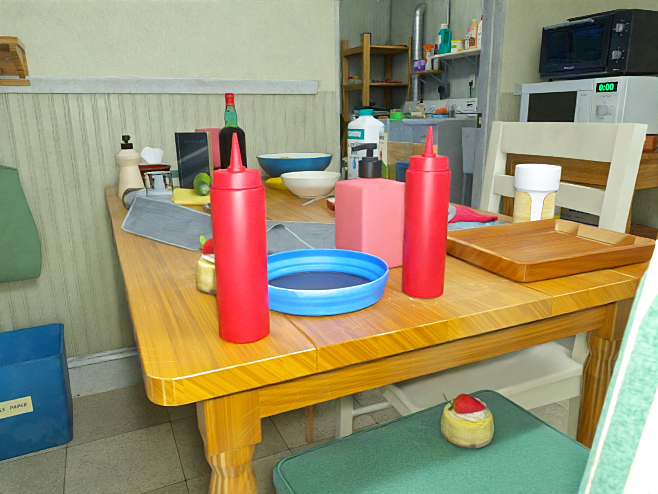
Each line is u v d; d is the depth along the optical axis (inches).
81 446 60.46
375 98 220.02
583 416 33.80
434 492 26.34
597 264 28.02
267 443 60.53
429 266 23.95
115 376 72.67
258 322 19.95
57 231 65.77
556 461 28.52
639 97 74.37
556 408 66.83
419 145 62.70
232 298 19.42
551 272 26.76
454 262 30.38
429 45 184.97
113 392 72.23
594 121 76.65
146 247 34.88
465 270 28.81
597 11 91.73
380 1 210.83
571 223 35.13
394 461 28.69
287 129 75.70
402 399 37.80
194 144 59.94
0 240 60.69
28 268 62.98
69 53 61.87
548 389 40.89
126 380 73.47
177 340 20.33
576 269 27.47
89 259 68.18
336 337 20.41
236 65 70.50
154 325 21.82
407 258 24.40
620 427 9.58
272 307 22.97
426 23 192.86
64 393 59.54
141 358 18.97
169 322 22.11
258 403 21.49
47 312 67.48
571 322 29.91
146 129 67.49
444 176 23.00
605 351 31.82
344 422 52.09
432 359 25.90
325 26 74.57
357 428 63.17
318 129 77.78
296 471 28.24
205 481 54.38
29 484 54.30
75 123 63.84
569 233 35.19
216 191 18.52
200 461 57.54
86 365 70.62
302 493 26.74
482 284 26.43
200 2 66.74
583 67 79.74
